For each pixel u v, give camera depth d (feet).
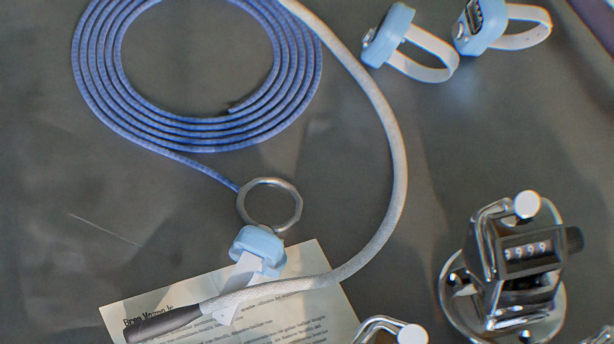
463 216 2.235
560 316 2.117
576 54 2.398
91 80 2.336
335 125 2.315
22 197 2.233
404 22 2.259
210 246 2.198
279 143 2.295
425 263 2.192
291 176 2.264
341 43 2.363
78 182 2.249
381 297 2.161
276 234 2.211
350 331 2.126
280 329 2.125
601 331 1.924
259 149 2.288
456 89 2.357
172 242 2.199
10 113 2.312
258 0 2.430
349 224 2.223
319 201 2.243
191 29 2.405
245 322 2.129
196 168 2.263
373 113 2.329
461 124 2.322
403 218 2.231
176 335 2.116
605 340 1.913
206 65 2.369
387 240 2.210
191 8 2.428
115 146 2.285
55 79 2.347
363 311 2.148
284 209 2.234
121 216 2.220
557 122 2.328
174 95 2.337
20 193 2.237
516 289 2.038
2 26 2.399
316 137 2.303
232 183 2.242
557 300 2.128
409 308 2.152
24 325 2.123
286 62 2.361
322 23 2.375
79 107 2.321
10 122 2.303
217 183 2.255
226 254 2.191
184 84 2.348
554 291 2.072
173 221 2.218
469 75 2.371
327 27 2.377
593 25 2.338
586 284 2.180
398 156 2.256
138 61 2.369
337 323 2.132
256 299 2.149
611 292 2.174
